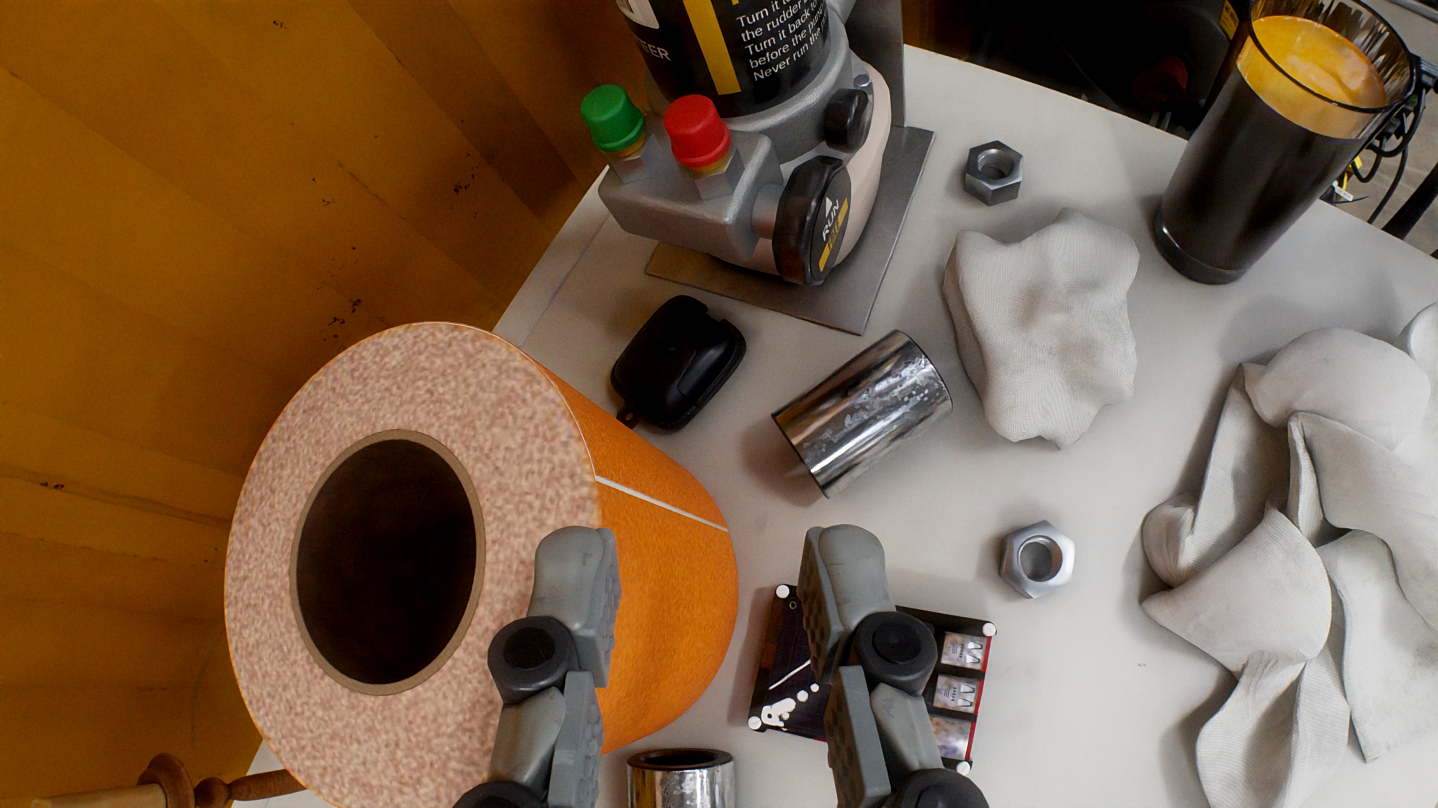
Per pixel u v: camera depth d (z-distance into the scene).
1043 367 0.274
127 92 0.236
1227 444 0.265
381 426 0.199
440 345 0.203
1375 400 0.212
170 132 0.264
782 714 0.263
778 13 0.209
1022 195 0.340
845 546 0.108
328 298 0.410
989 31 0.831
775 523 0.314
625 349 0.348
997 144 0.335
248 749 0.450
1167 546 0.253
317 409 0.209
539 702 0.082
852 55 0.288
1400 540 0.197
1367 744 0.210
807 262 0.235
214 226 0.317
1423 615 0.203
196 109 0.265
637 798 0.245
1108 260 0.280
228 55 0.257
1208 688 0.243
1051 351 0.275
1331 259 0.286
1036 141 0.348
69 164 0.233
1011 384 0.274
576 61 0.507
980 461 0.301
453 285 0.473
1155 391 0.291
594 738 0.085
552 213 0.533
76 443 0.260
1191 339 0.294
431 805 0.155
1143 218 0.319
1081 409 0.282
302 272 0.383
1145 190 0.324
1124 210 0.323
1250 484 0.257
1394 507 0.197
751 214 0.249
